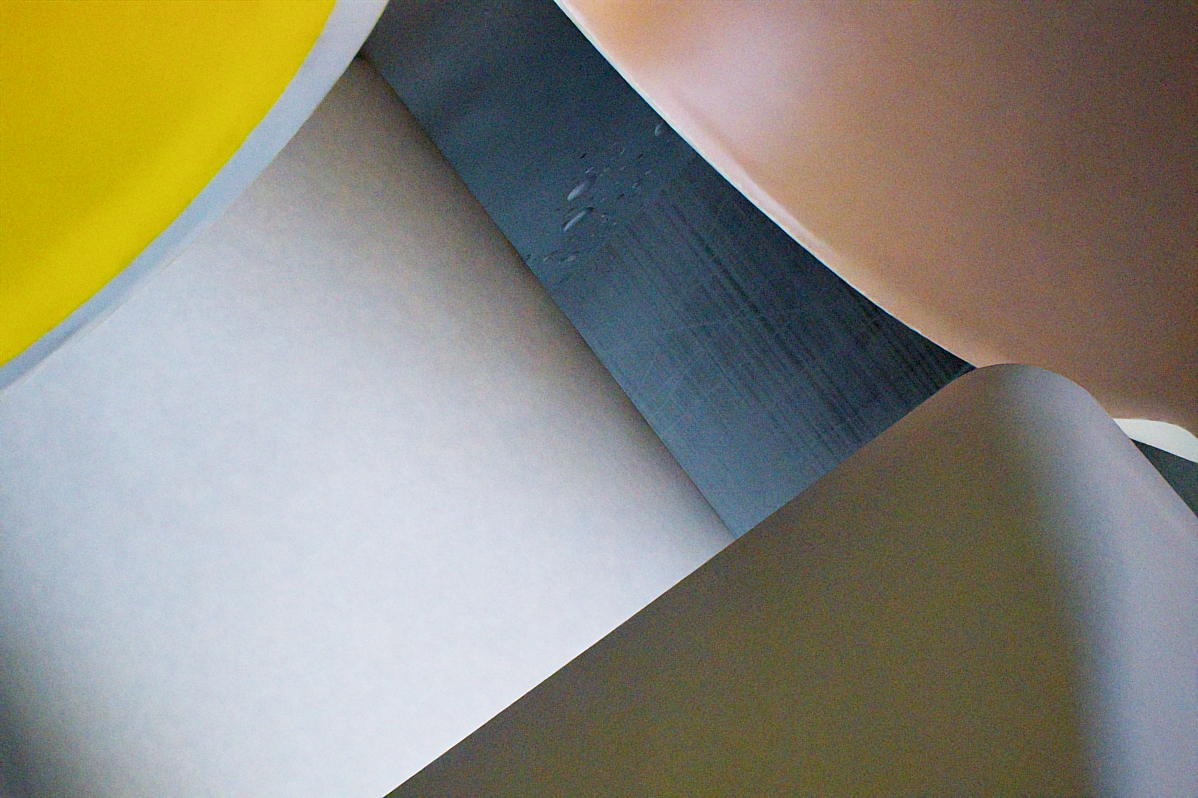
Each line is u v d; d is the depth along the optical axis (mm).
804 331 527
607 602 357
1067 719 101
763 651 125
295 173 374
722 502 536
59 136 122
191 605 351
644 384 542
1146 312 335
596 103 481
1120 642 105
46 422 359
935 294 343
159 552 353
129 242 132
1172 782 100
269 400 357
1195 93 339
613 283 543
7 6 111
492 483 359
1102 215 339
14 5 111
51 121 121
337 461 355
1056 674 104
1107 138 341
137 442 356
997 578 113
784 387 529
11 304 131
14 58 115
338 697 346
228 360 359
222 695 349
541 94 463
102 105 122
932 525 122
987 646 110
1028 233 341
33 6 112
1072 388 150
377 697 346
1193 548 134
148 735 353
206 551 352
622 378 544
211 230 365
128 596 354
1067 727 100
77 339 136
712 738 122
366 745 345
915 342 518
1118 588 110
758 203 346
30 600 360
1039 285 340
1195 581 124
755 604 131
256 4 123
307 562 351
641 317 541
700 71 343
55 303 132
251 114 129
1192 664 111
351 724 345
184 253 363
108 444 357
